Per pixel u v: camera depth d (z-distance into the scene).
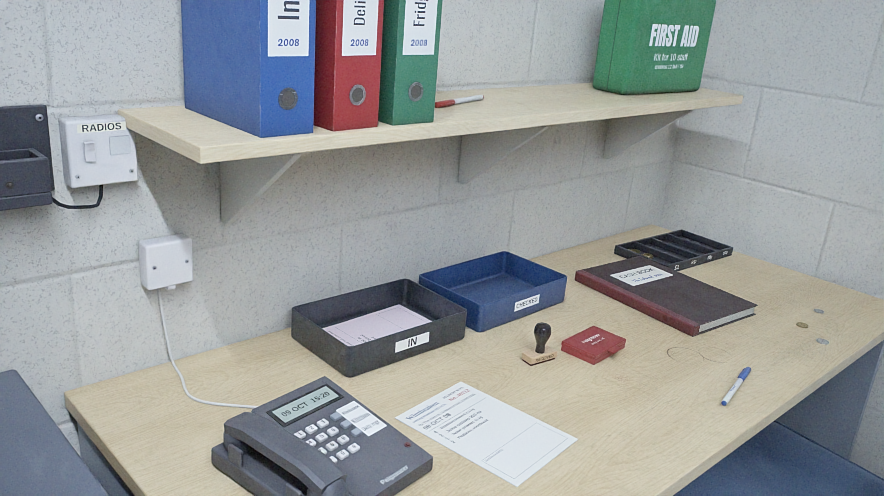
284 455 0.850
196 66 0.988
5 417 0.877
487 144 1.405
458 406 1.105
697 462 1.024
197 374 1.134
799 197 1.801
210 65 0.959
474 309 1.332
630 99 1.472
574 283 1.599
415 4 0.998
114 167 0.991
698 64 1.632
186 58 1.004
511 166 1.585
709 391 1.210
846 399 1.726
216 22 0.929
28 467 0.797
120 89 0.995
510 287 1.540
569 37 1.586
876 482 1.475
